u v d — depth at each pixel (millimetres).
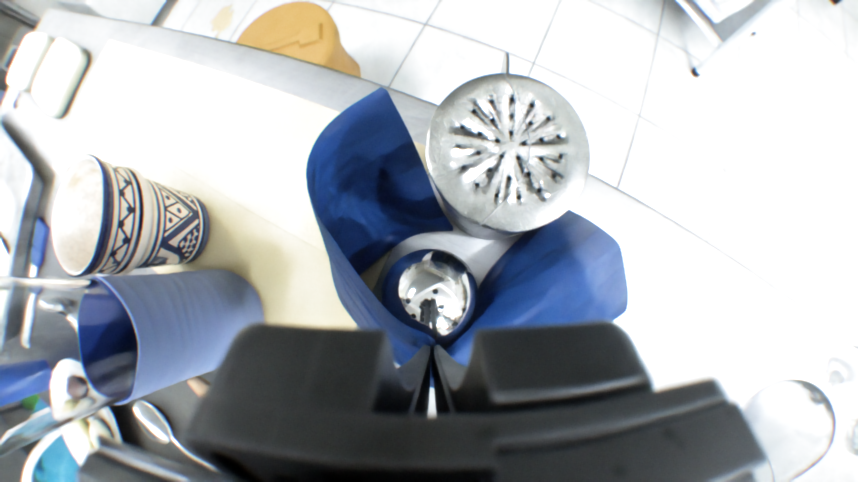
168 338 140
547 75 1122
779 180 981
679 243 217
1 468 562
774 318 199
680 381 207
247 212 251
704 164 1033
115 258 157
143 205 173
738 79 1032
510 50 1143
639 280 219
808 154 964
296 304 240
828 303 900
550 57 1126
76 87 303
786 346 195
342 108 251
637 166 1064
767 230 977
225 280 213
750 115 1017
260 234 248
